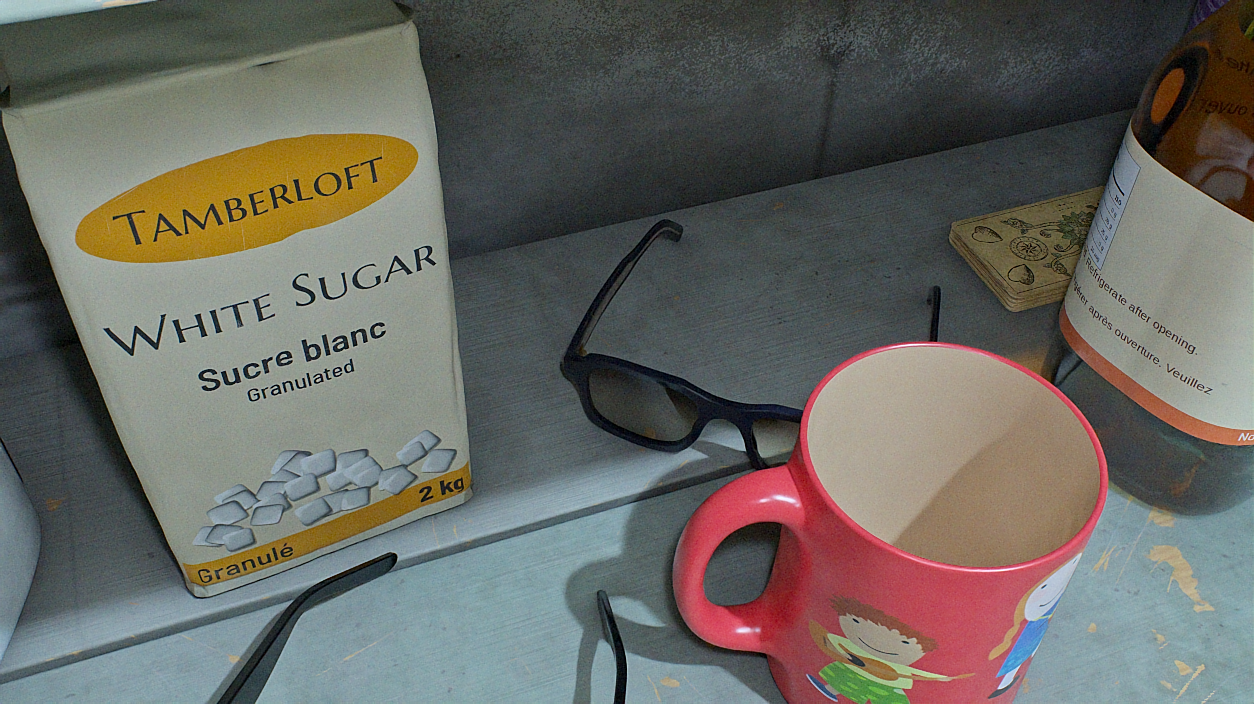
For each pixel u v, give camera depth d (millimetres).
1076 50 714
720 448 549
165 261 374
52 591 491
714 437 554
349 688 463
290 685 463
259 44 349
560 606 490
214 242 377
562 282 625
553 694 462
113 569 498
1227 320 452
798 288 625
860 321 609
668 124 644
